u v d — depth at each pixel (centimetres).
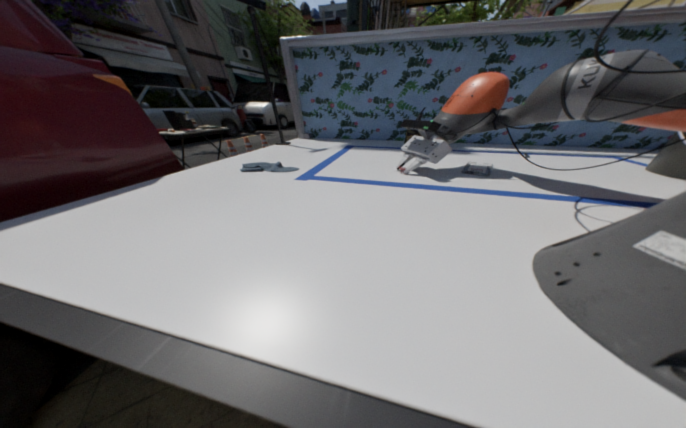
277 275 23.4
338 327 17.9
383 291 21.4
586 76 34.4
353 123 114.5
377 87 99.4
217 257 26.2
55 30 47.1
